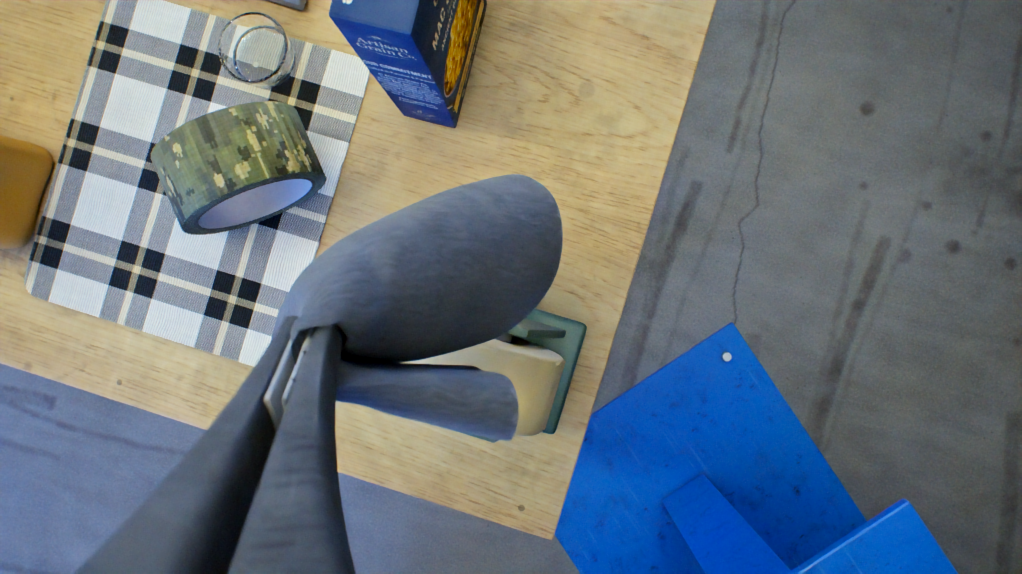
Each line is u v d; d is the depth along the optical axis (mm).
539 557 1388
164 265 552
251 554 93
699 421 1364
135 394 555
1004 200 1352
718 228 1376
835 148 1367
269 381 129
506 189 248
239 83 550
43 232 557
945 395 1355
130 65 554
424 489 545
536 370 389
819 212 1368
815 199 1368
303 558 92
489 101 544
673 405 1366
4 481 1436
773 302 1371
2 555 1436
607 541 1370
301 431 115
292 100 548
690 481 1361
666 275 1380
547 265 250
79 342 558
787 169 1371
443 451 545
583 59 541
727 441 1361
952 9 1358
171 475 107
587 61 541
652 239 1381
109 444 1427
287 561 91
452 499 544
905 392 1359
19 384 1436
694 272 1378
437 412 158
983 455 1352
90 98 555
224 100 551
